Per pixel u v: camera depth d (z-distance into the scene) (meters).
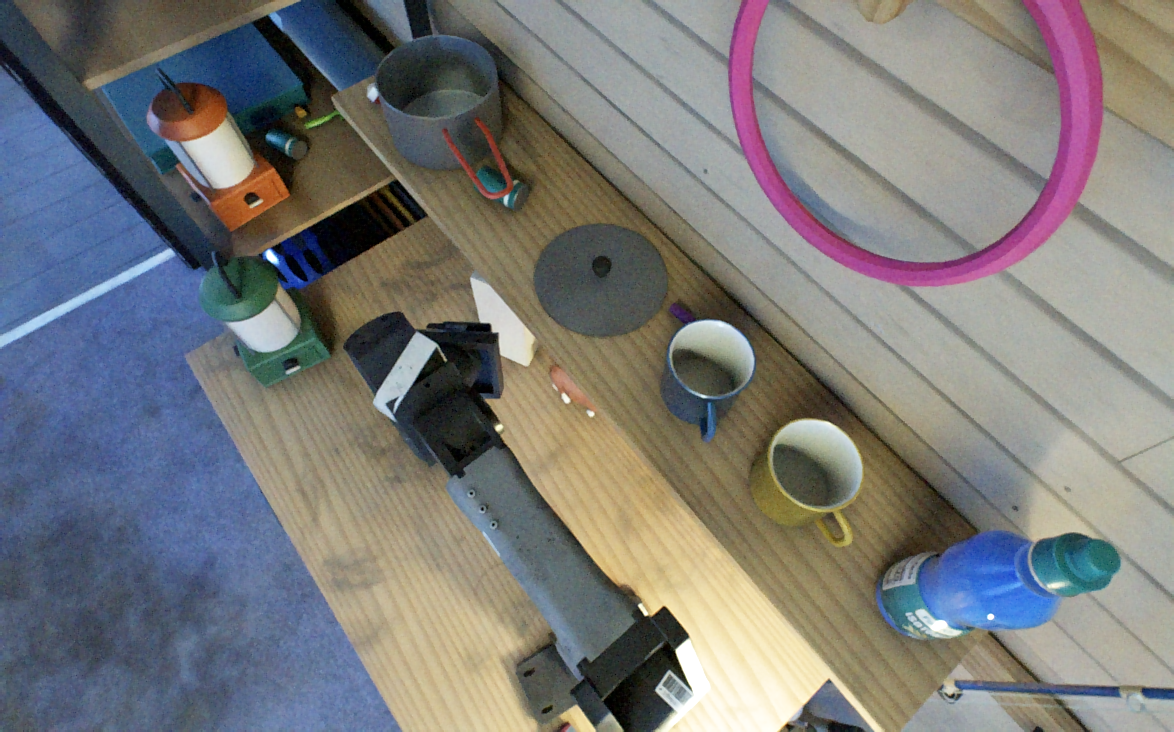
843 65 0.448
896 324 0.544
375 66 1.051
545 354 1.044
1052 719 0.650
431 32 0.924
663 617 0.439
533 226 0.763
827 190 0.521
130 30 0.733
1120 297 0.384
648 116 0.659
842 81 0.455
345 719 1.549
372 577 0.883
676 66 0.584
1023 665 0.678
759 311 0.702
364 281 1.103
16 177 2.302
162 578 1.690
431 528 0.914
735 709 0.816
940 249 0.469
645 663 0.480
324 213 1.046
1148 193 0.340
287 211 1.044
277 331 0.932
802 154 0.523
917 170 0.444
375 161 1.096
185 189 1.062
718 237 0.681
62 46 0.719
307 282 1.294
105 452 1.843
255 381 1.015
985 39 0.364
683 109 0.615
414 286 1.100
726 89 0.551
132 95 1.096
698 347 0.659
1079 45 0.270
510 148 0.819
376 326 0.575
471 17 0.849
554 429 0.985
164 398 1.922
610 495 0.940
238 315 0.862
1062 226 0.389
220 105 0.900
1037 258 0.410
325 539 0.905
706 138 0.611
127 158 0.778
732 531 0.603
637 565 0.895
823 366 0.666
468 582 0.882
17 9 0.612
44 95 1.507
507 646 0.846
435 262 1.123
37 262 2.137
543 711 0.812
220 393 1.005
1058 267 0.403
